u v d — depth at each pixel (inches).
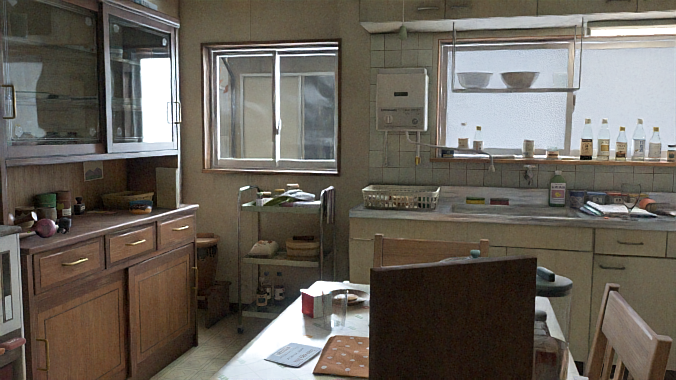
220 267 149.10
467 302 28.91
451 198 131.78
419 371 28.29
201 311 149.11
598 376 55.08
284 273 144.92
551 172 126.94
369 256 117.14
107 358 96.35
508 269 29.62
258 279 143.88
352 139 137.35
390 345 27.57
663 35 121.68
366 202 122.92
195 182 148.49
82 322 89.93
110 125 99.09
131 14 103.98
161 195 117.17
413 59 131.83
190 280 121.52
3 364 73.25
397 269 27.34
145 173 123.61
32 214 86.47
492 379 29.94
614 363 107.63
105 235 92.72
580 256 107.26
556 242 108.13
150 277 106.76
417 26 123.67
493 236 110.84
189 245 120.66
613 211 110.13
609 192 123.51
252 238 146.12
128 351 101.96
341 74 136.48
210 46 144.63
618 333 49.12
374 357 27.37
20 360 76.31
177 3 143.99
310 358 50.01
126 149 103.79
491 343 29.69
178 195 115.32
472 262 28.89
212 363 115.93
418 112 127.51
